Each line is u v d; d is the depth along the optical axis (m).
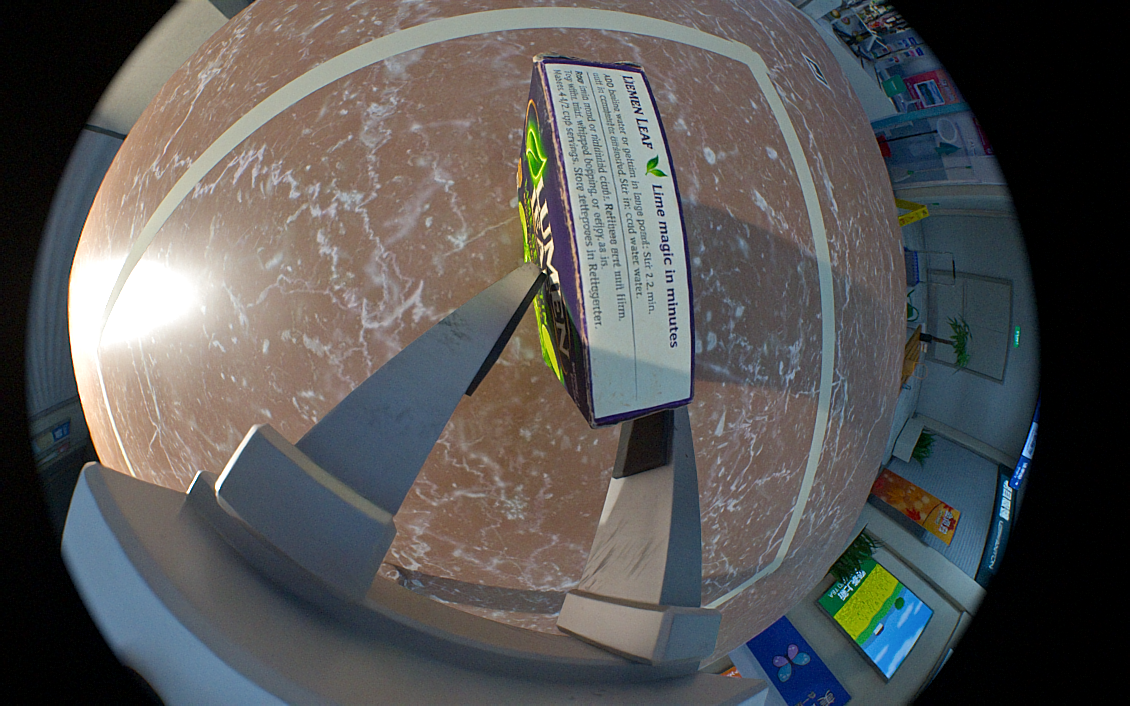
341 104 0.085
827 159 0.117
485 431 0.131
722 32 0.085
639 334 0.053
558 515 0.147
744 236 0.125
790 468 0.174
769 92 0.101
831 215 0.129
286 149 0.085
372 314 0.114
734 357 0.140
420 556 0.145
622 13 0.082
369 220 0.104
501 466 0.136
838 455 0.192
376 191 0.101
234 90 0.056
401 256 0.110
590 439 0.139
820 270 0.137
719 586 0.204
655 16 0.083
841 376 0.164
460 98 0.095
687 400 0.058
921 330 0.980
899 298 0.169
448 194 0.106
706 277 0.128
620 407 0.056
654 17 0.083
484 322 0.051
